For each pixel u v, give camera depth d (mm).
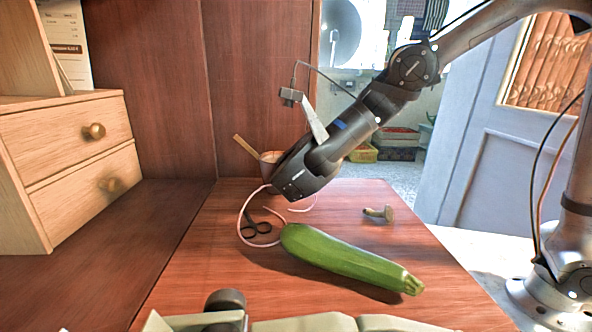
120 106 502
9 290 292
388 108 391
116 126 490
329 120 3185
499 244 532
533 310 369
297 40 508
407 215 482
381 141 2856
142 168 578
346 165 2784
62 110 369
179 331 168
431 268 352
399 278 294
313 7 488
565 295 330
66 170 376
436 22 2342
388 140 2856
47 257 344
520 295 391
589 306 362
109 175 471
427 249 390
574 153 318
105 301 284
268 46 509
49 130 349
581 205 316
